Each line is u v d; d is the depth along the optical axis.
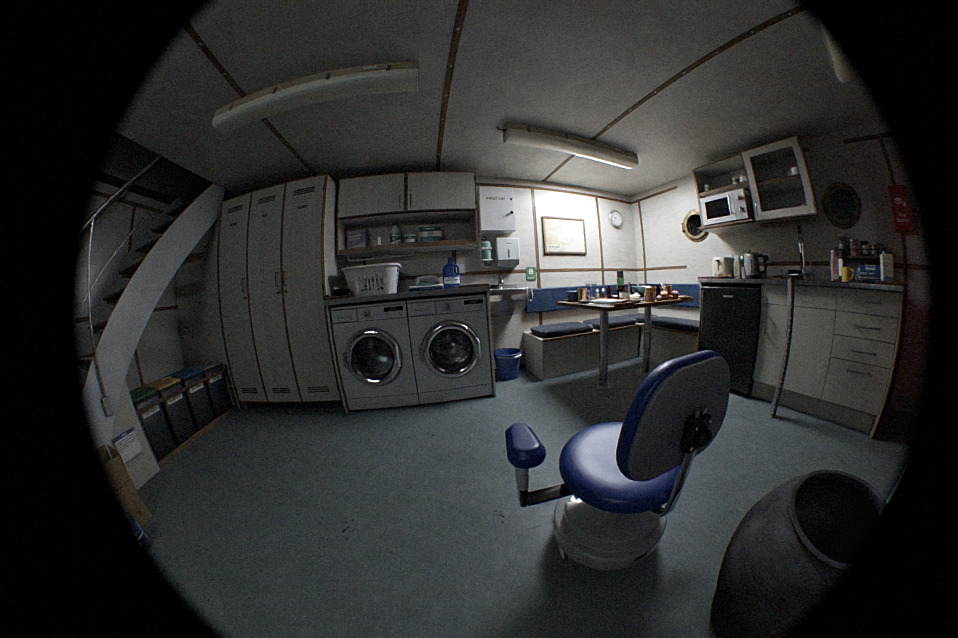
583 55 0.776
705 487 0.687
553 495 0.541
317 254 1.520
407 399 1.798
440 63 0.824
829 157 0.501
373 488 0.901
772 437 0.760
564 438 1.320
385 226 2.135
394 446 1.273
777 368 1.014
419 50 0.707
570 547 0.508
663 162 1.848
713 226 1.575
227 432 0.984
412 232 2.219
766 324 1.114
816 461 0.419
